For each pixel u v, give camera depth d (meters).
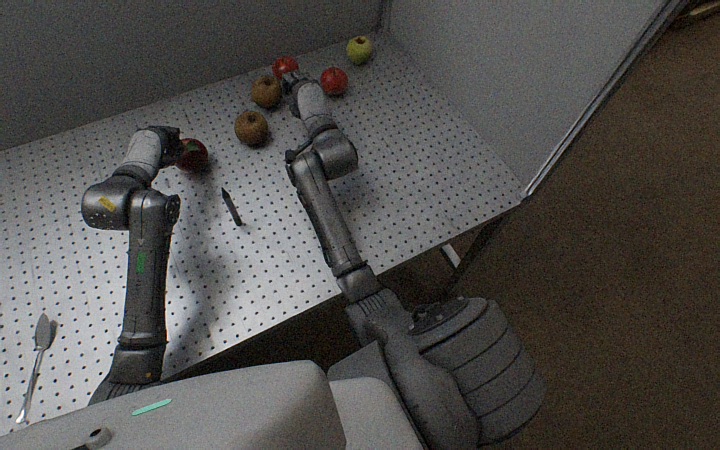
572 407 1.378
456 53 0.987
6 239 0.866
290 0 1.020
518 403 0.311
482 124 1.010
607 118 2.053
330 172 0.786
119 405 0.133
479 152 1.009
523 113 0.866
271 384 0.124
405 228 0.897
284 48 1.128
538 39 0.753
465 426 0.298
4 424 0.692
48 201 0.911
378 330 0.581
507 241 1.690
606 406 1.382
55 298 0.801
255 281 0.829
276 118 1.049
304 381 0.125
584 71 0.694
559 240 1.698
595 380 1.423
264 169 0.968
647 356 1.468
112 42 0.897
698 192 1.836
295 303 0.808
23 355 0.747
